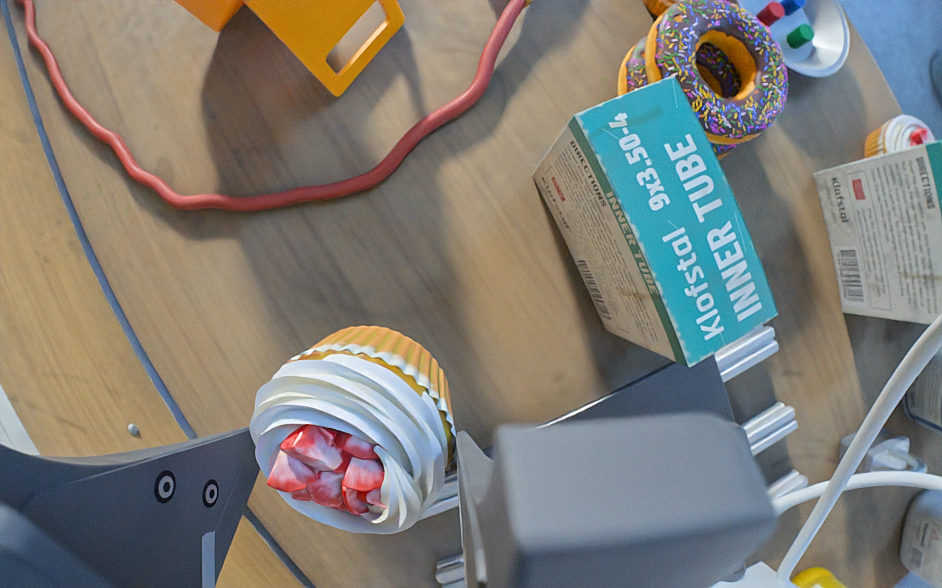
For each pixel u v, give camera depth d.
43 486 0.055
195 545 0.096
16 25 0.296
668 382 0.281
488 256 0.304
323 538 0.323
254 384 0.315
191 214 0.306
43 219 0.275
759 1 0.279
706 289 0.178
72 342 0.255
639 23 0.287
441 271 0.305
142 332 0.314
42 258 0.259
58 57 0.298
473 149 0.299
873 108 0.285
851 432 0.307
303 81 0.297
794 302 0.300
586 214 0.227
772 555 0.317
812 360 0.303
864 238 0.256
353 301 0.308
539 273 0.304
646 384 0.281
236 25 0.294
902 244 0.220
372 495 0.119
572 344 0.307
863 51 0.281
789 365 0.304
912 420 0.302
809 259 0.298
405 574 0.324
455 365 0.310
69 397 0.229
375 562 0.324
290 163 0.302
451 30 0.292
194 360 0.315
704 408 0.281
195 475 0.100
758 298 0.178
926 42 1.041
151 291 0.312
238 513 0.120
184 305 0.312
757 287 0.178
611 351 0.307
